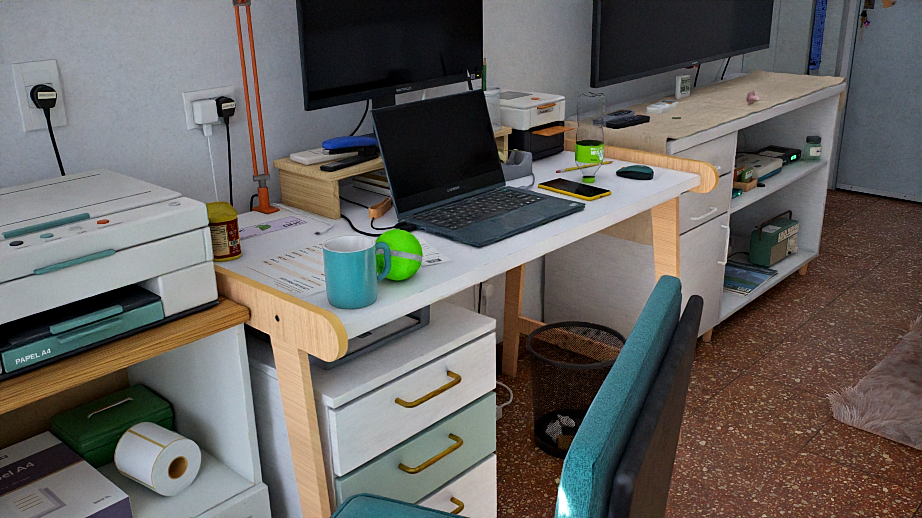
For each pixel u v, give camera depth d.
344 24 1.757
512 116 2.131
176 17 1.663
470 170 1.859
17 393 1.123
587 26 2.661
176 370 1.575
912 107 4.158
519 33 2.429
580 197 1.862
